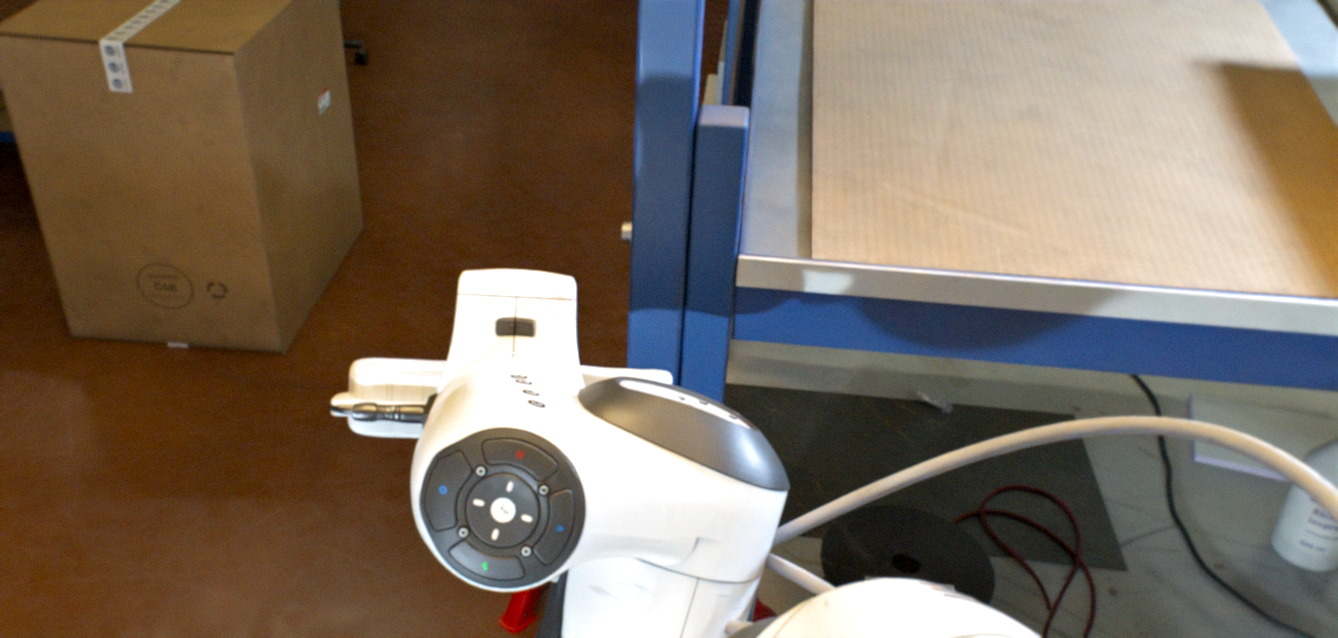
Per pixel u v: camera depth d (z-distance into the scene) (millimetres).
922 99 1056
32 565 2482
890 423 1590
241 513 2630
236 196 2901
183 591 2434
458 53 5085
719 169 805
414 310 3356
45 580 2449
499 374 577
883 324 866
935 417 1606
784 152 999
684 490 536
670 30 755
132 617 2373
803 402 1621
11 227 3648
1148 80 1091
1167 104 1059
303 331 3243
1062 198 946
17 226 3655
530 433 502
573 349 642
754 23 1429
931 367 1709
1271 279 872
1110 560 1389
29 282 3393
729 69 1461
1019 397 1656
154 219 2954
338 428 2894
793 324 875
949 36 1149
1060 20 1180
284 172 3048
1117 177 971
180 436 2846
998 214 927
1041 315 847
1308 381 862
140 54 2726
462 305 639
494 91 4749
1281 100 1069
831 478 1488
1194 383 1704
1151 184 964
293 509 2647
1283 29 1187
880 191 947
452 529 503
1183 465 1545
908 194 945
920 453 1539
